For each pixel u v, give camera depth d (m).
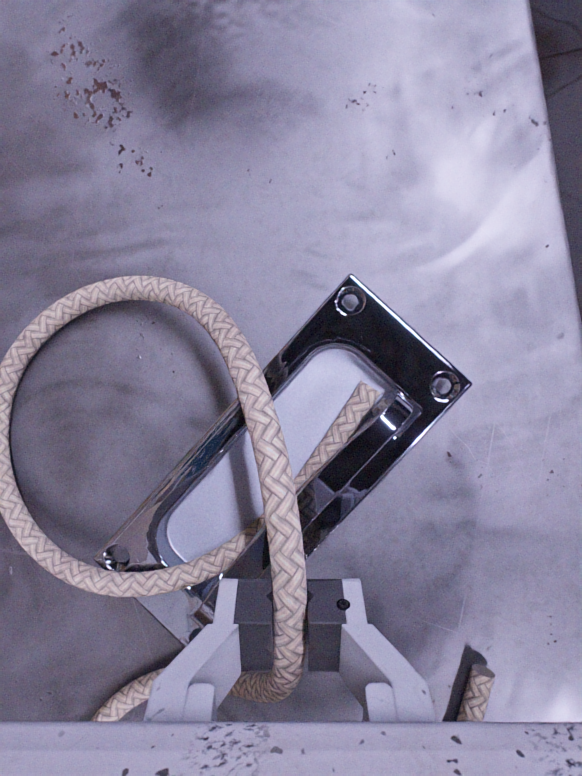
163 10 0.219
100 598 0.231
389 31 0.211
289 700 0.225
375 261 0.215
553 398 0.211
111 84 0.222
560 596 0.213
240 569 0.180
